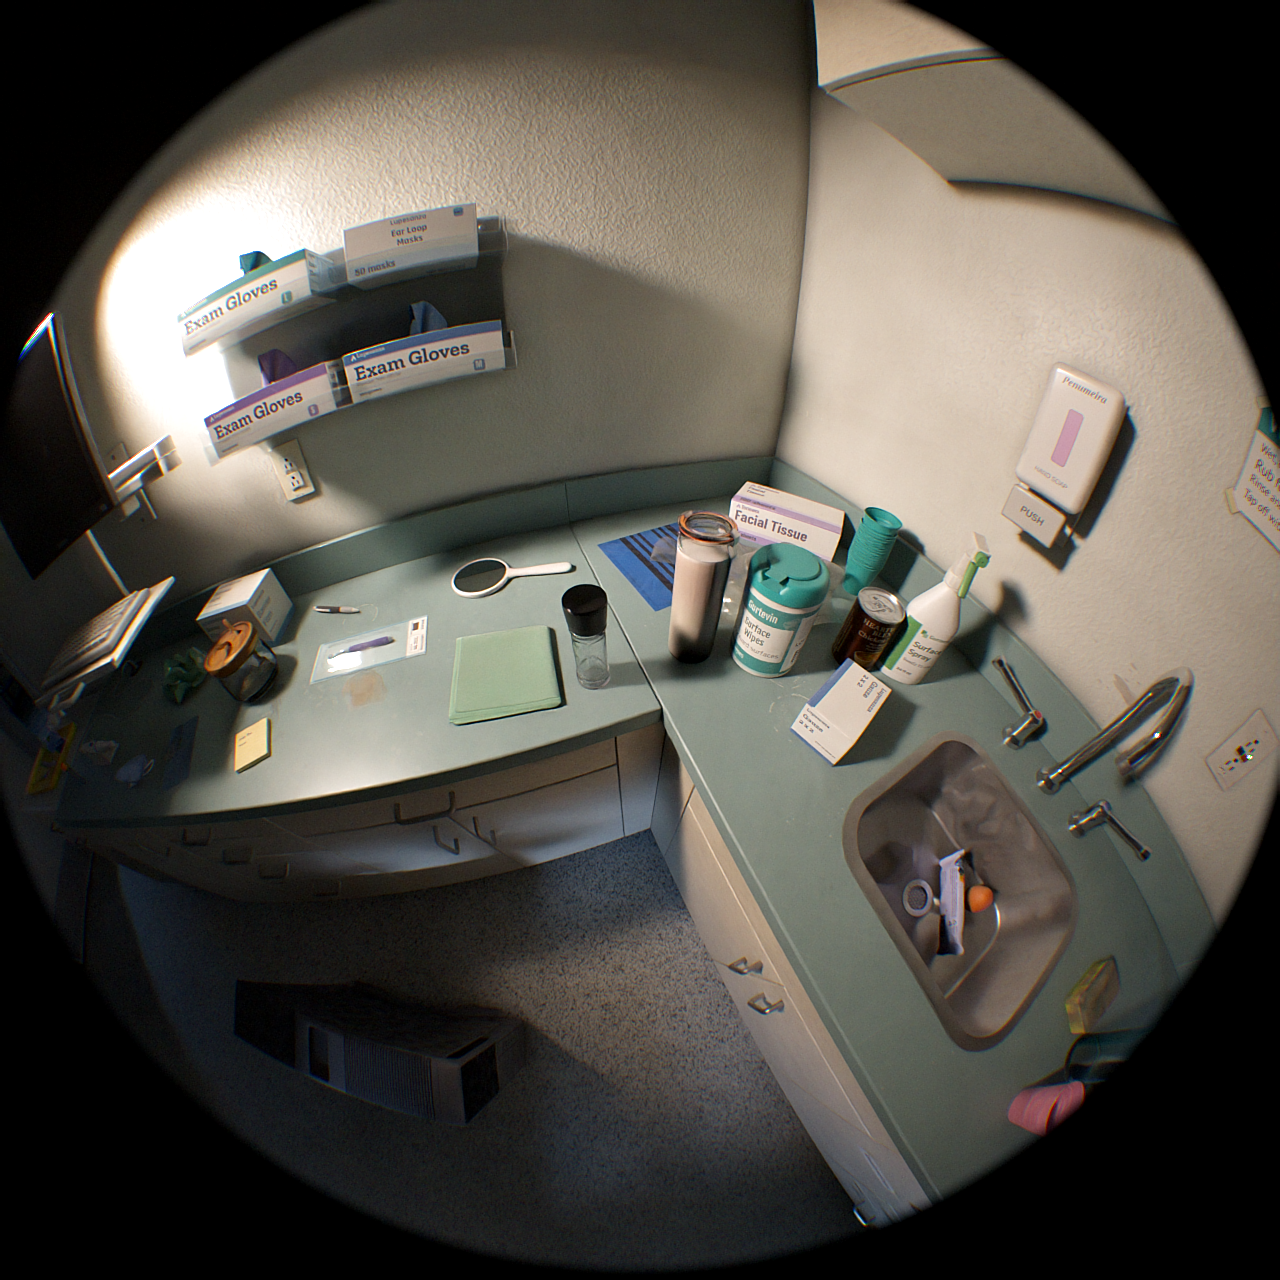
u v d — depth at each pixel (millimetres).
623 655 539
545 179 348
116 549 311
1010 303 257
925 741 414
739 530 772
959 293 324
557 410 660
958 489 482
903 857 409
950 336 380
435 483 657
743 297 607
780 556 433
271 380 341
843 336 581
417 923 793
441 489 670
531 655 525
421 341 389
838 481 749
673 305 585
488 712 453
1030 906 244
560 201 386
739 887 419
